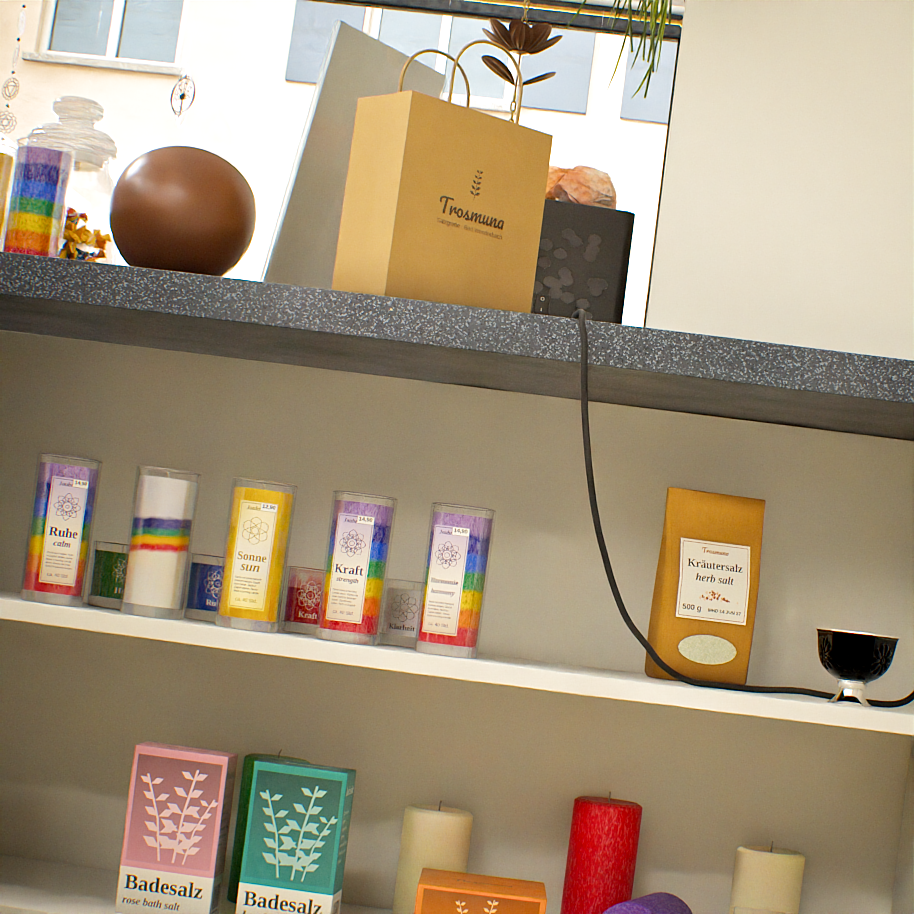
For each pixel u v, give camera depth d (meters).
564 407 2.288
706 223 2.101
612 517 2.278
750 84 2.110
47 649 2.277
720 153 2.106
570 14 5.483
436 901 1.965
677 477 2.280
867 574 2.270
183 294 1.971
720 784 2.256
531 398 2.289
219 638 1.957
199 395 2.294
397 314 1.966
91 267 1.974
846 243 2.097
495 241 2.084
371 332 1.966
